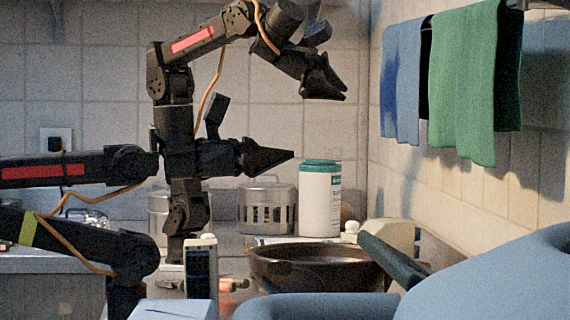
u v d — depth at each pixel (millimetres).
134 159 1723
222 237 2813
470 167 2026
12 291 2524
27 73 3097
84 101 3115
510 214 1775
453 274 248
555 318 197
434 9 2331
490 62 1526
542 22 1626
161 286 2123
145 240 1740
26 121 3107
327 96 2180
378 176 2999
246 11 2156
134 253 1742
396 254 1203
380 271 1909
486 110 1540
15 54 3091
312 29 2127
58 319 2536
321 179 2806
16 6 3081
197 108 3137
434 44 1888
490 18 1523
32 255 2496
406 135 2131
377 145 3017
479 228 1962
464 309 217
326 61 2190
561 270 213
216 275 1839
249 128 3153
